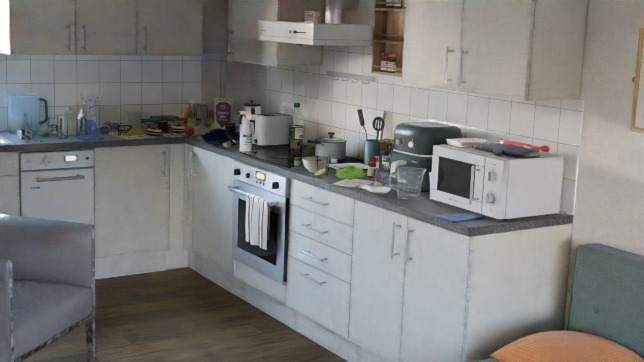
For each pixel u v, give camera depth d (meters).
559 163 3.911
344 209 4.464
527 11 3.702
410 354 4.100
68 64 6.017
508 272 3.841
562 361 3.273
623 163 3.763
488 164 3.818
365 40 4.994
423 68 4.274
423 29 4.255
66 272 4.212
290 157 5.223
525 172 3.814
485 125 4.419
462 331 3.794
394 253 4.107
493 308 3.829
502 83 3.848
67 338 4.804
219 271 5.812
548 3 3.728
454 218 3.814
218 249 5.655
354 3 5.215
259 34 5.282
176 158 5.947
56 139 5.597
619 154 3.777
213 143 5.602
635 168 3.715
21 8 5.489
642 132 3.654
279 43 5.394
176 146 5.933
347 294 4.491
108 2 5.770
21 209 5.448
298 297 4.886
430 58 4.227
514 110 4.250
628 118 3.727
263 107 6.239
